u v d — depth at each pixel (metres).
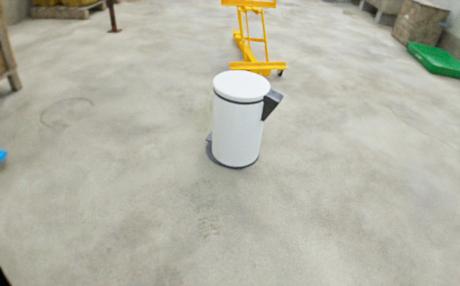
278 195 1.206
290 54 2.703
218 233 1.015
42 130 1.333
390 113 1.967
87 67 1.968
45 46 2.217
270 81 2.143
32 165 1.131
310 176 1.329
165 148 1.360
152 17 3.208
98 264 0.842
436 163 1.541
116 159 1.251
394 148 1.612
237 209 1.117
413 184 1.370
